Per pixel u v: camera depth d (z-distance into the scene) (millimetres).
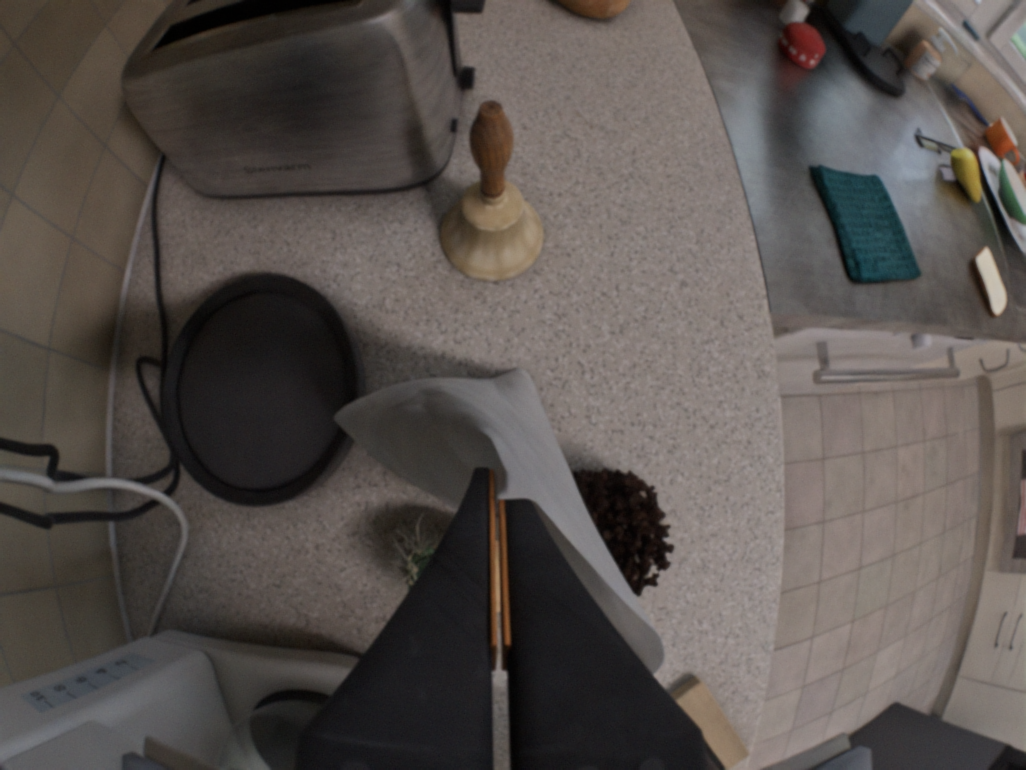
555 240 389
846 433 1286
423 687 68
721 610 338
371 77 249
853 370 590
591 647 76
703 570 344
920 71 466
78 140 251
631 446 361
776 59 450
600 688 68
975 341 542
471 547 98
